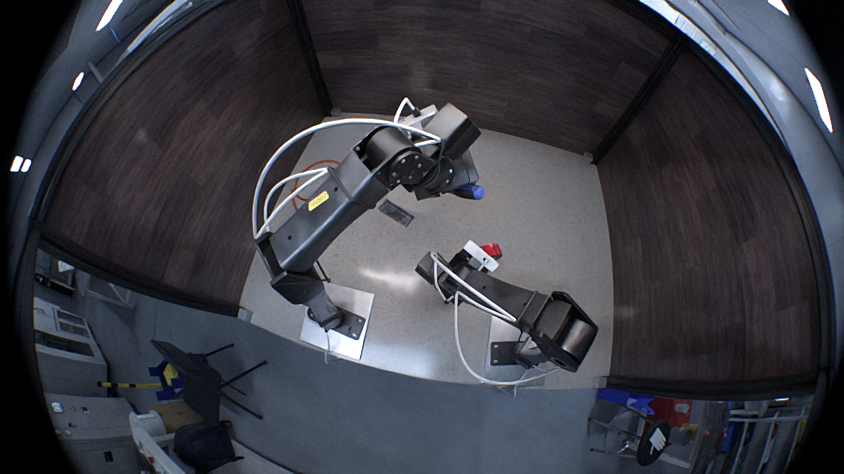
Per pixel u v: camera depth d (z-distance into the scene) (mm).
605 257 798
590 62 577
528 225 837
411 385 1314
